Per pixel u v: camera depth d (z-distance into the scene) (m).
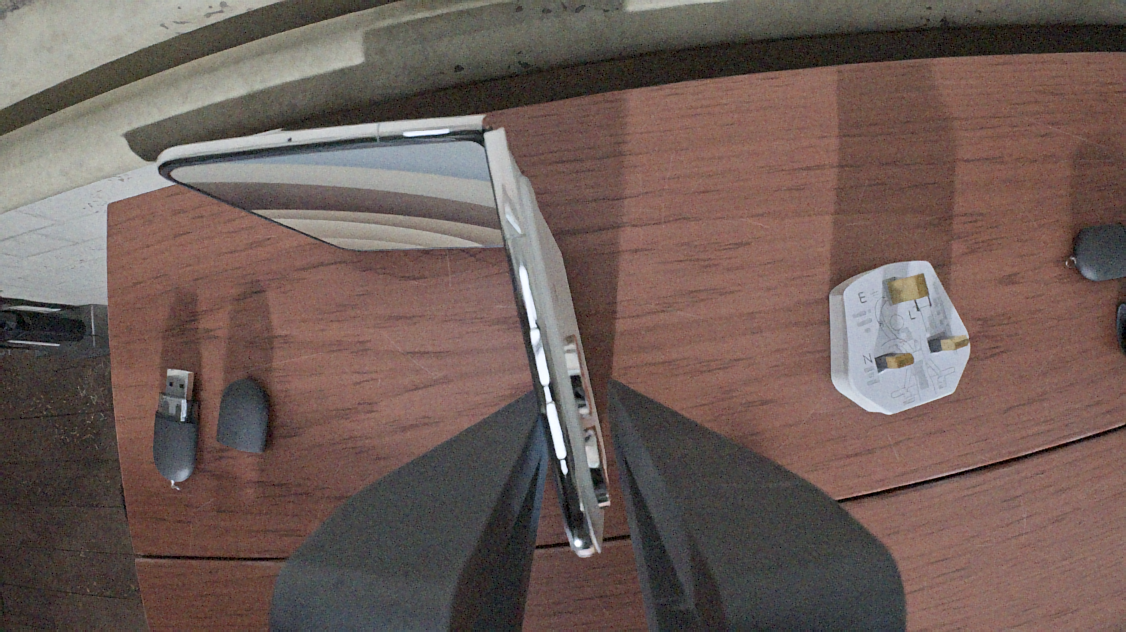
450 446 0.091
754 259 0.224
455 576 0.057
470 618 0.061
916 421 0.211
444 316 0.234
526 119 0.239
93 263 0.704
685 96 0.233
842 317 0.206
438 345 0.233
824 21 0.254
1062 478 0.200
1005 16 0.247
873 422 0.213
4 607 1.054
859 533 0.059
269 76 0.263
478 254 0.235
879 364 0.193
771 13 0.250
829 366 0.217
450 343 0.233
